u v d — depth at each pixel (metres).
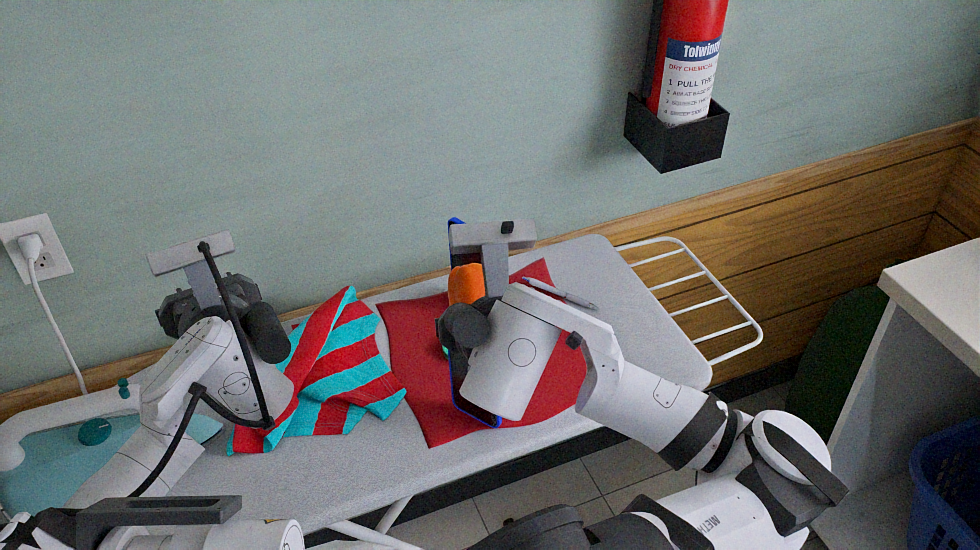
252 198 1.329
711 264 1.904
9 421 1.038
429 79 1.319
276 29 1.172
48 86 1.100
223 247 0.927
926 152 1.959
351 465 1.154
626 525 0.641
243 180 1.302
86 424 1.108
